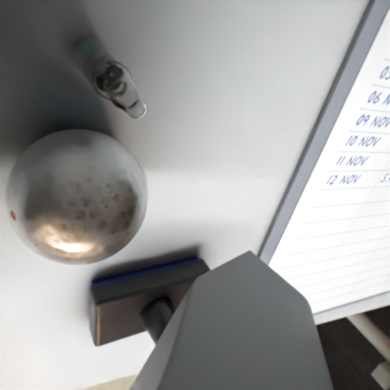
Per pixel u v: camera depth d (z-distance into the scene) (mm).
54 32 106
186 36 124
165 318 164
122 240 106
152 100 132
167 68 127
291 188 193
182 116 141
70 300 169
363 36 157
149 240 170
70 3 103
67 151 98
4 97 109
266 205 196
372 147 205
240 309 52
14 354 171
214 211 180
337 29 152
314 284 269
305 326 58
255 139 166
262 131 165
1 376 176
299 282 256
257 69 145
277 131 169
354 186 219
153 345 222
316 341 56
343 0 145
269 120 163
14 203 98
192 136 149
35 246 100
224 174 169
